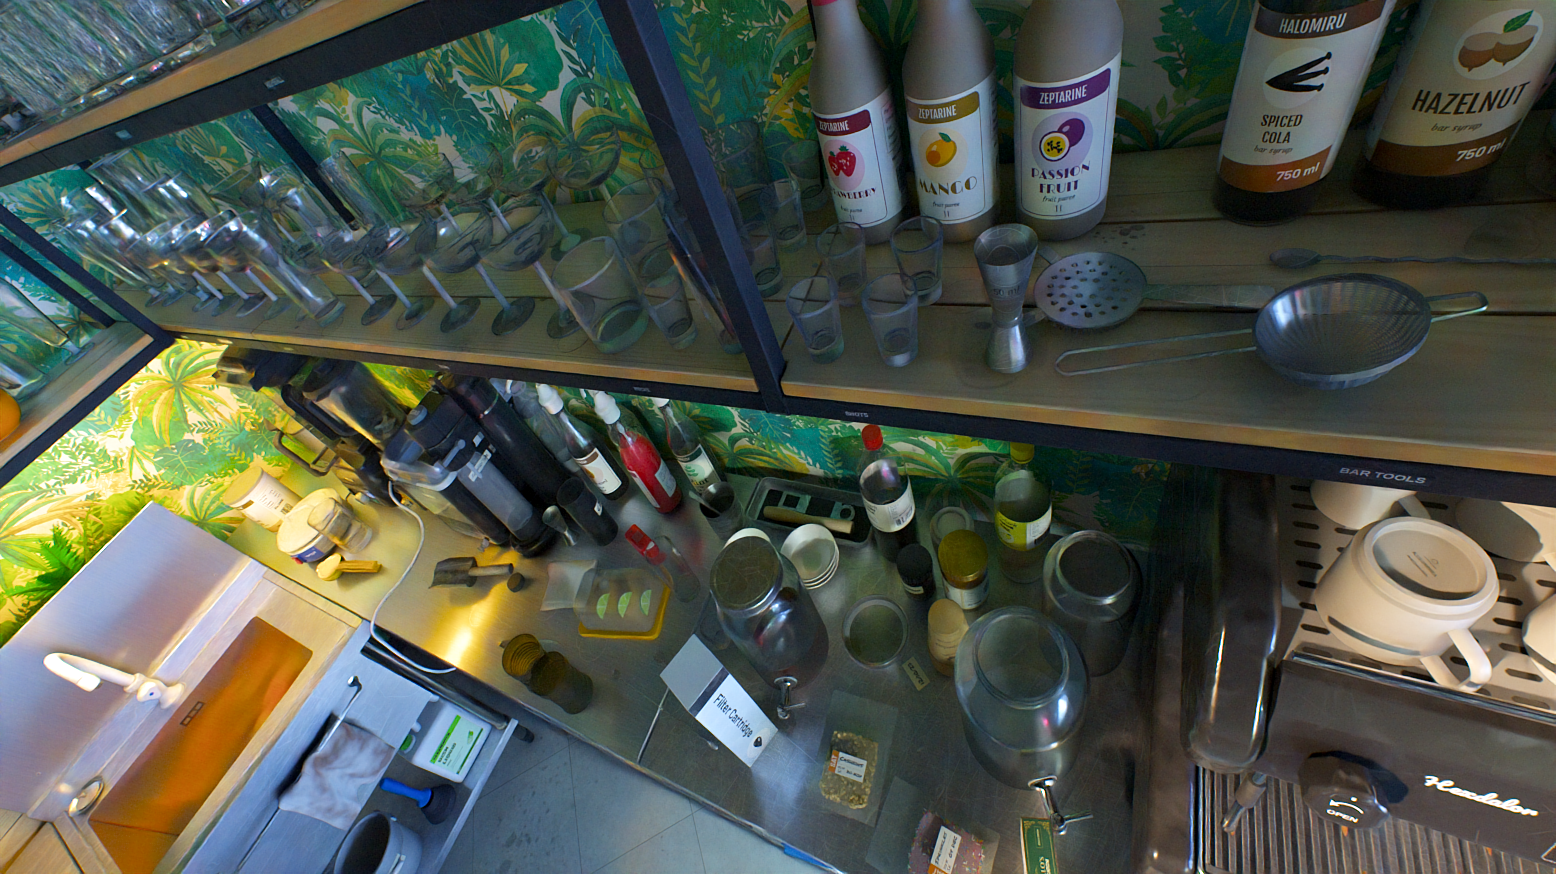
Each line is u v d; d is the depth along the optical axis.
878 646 1.085
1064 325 0.483
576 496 1.339
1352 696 0.424
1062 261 0.523
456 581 1.531
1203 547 0.533
